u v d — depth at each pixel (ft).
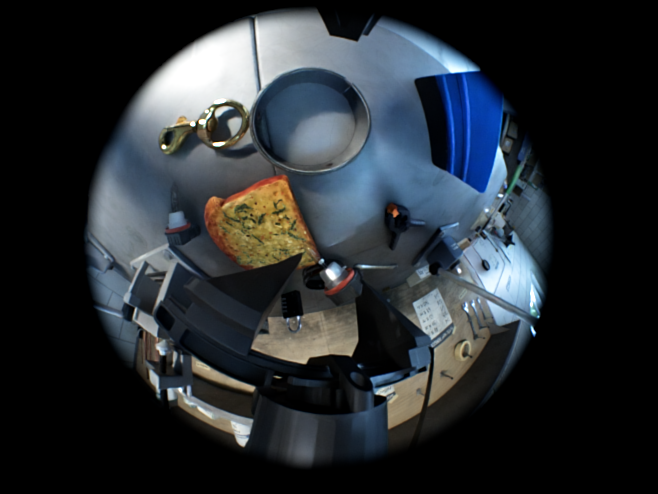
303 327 1.389
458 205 0.520
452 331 0.842
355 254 0.621
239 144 0.195
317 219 0.412
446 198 0.447
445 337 0.835
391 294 1.585
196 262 0.430
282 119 0.180
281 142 0.221
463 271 1.482
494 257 1.297
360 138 0.201
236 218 0.293
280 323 1.426
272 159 0.192
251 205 0.282
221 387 0.515
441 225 0.645
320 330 1.351
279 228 0.353
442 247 0.724
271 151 0.217
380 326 0.212
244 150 0.210
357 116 0.178
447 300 1.239
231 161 0.217
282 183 0.258
